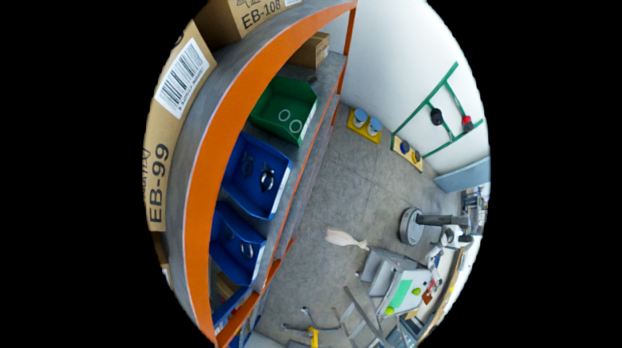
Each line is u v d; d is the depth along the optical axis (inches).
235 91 2.80
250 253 14.49
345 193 58.36
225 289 13.43
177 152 2.10
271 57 3.62
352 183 59.35
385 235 53.04
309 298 46.00
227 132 3.16
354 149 63.14
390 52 26.99
